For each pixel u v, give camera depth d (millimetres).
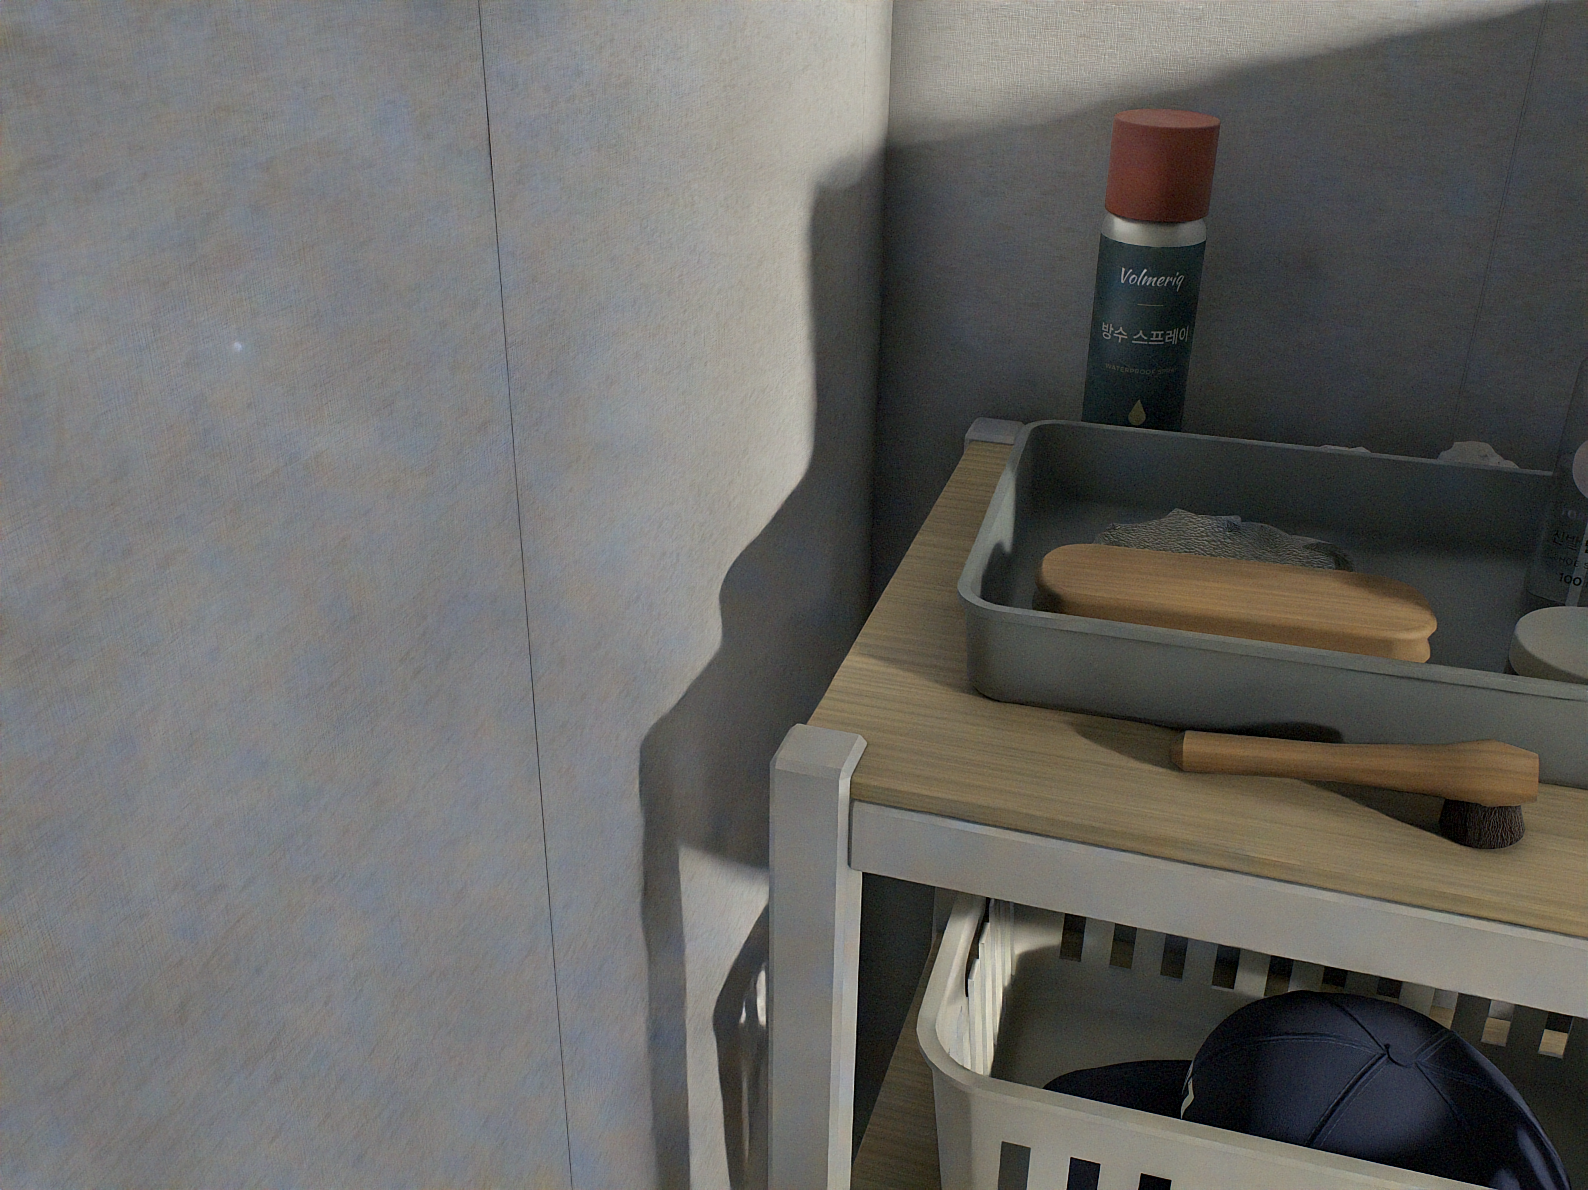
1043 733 574
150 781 317
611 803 574
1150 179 706
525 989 522
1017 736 572
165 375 303
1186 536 661
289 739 363
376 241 367
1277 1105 727
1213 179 780
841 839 555
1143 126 699
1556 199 737
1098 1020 916
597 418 508
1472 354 779
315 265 345
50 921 295
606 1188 634
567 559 502
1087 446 738
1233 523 674
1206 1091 759
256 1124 374
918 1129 843
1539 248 749
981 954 798
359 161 356
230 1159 366
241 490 332
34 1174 301
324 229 346
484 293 422
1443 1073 741
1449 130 738
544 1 430
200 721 330
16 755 280
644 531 565
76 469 283
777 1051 610
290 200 333
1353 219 769
